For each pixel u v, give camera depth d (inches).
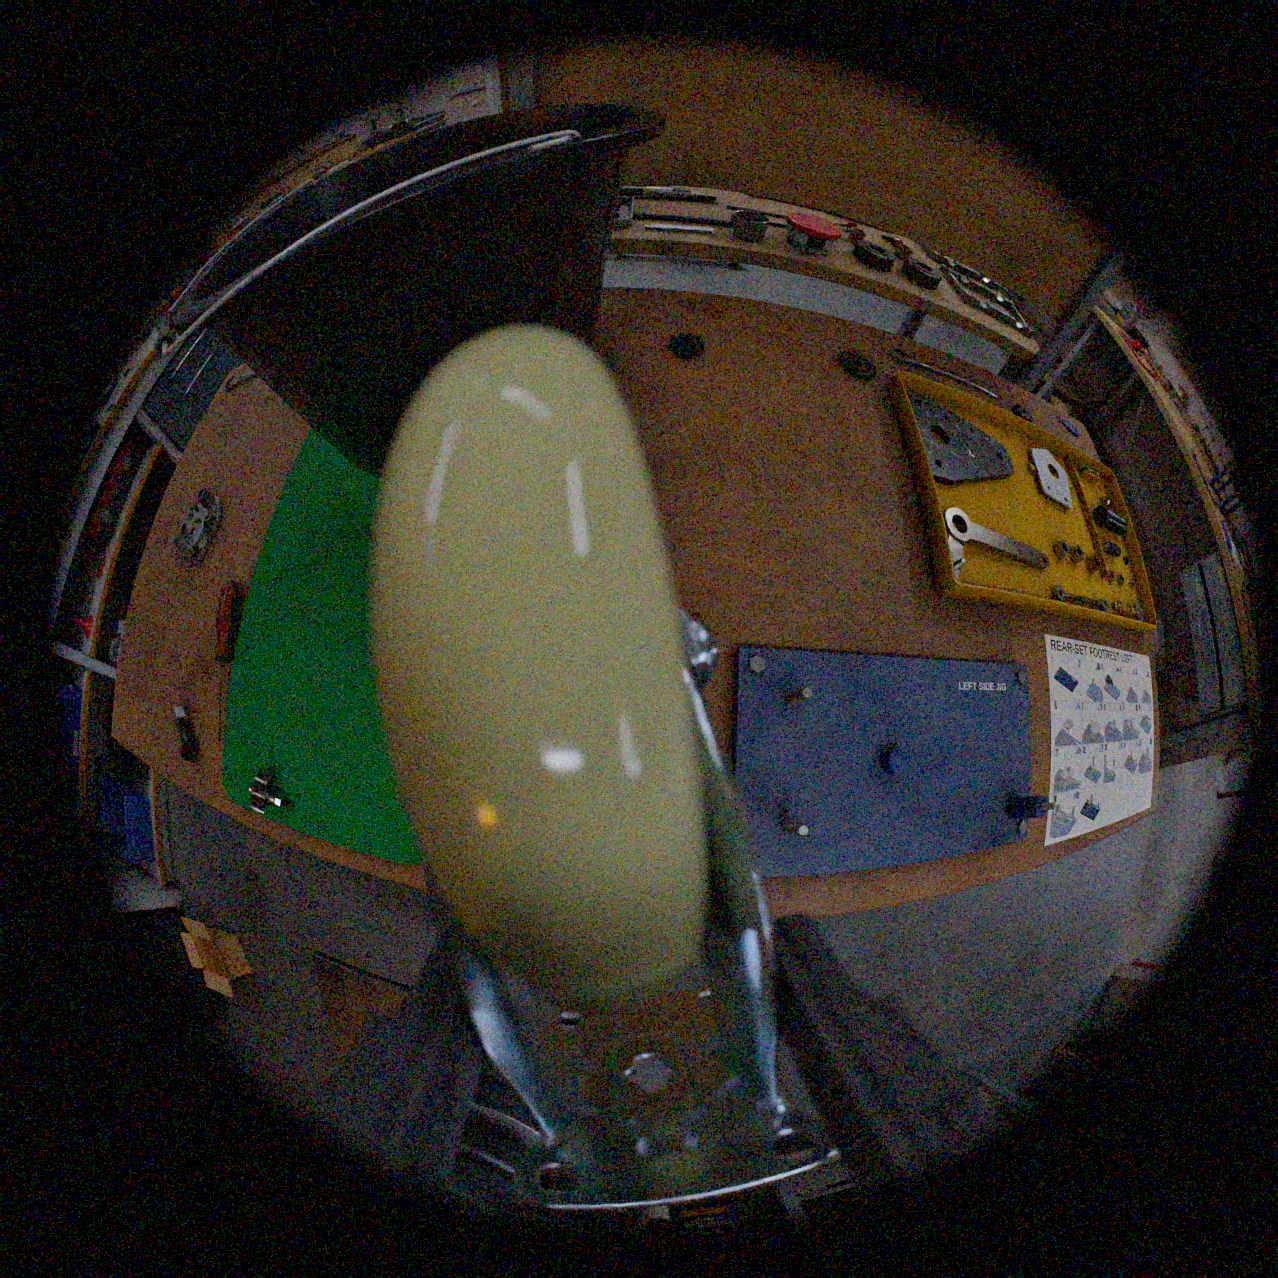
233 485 13.88
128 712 10.50
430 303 6.35
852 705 12.16
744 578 13.50
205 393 38.87
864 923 42.07
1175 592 43.58
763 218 18.70
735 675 12.56
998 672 12.65
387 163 6.88
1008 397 17.48
